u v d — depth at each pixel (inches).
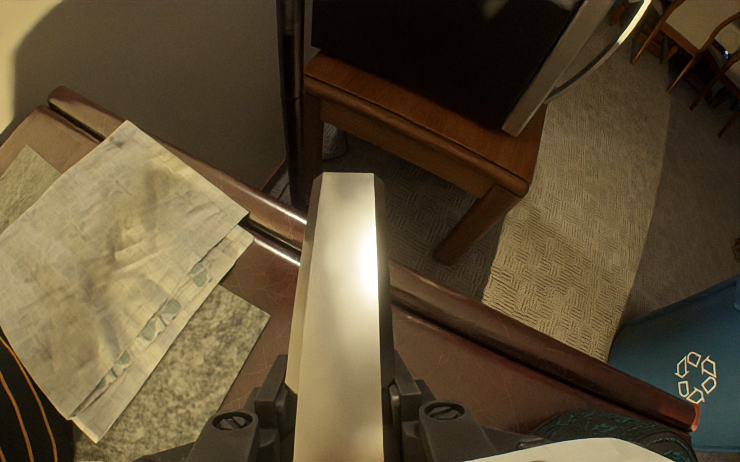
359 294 4.01
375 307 3.90
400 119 26.45
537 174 51.64
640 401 8.55
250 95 28.03
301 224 9.17
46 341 5.85
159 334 7.15
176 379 6.89
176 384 6.84
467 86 24.80
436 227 44.40
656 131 66.64
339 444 2.83
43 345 5.76
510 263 44.06
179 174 9.13
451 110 28.02
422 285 9.03
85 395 5.78
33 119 9.01
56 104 9.59
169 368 6.96
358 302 3.94
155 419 6.39
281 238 9.13
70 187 7.94
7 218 7.32
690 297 31.39
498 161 26.52
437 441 2.33
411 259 41.98
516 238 45.85
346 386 3.24
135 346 6.86
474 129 27.54
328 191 5.25
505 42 20.34
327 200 5.10
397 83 28.34
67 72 11.04
